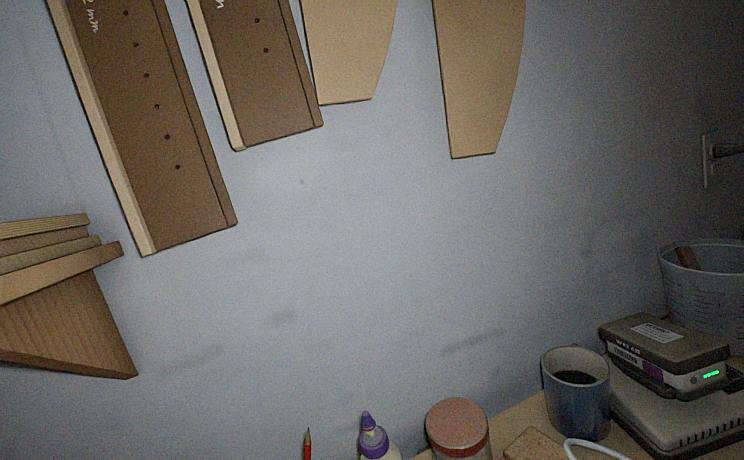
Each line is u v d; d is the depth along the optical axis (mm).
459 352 466
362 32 328
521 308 487
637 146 515
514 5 369
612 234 522
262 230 372
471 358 474
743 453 297
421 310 440
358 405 433
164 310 353
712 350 304
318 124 328
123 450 359
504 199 454
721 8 538
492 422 439
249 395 392
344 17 322
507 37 371
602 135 490
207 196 308
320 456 428
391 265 420
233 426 391
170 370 363
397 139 401
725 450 306
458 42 356
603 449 346
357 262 407
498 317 477
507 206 456
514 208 460
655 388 342
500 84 375
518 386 507
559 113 462
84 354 281
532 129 452
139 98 283
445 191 427
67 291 282
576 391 352
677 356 311
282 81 314
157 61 283
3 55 283
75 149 311
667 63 513
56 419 335
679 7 507
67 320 272
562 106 462
